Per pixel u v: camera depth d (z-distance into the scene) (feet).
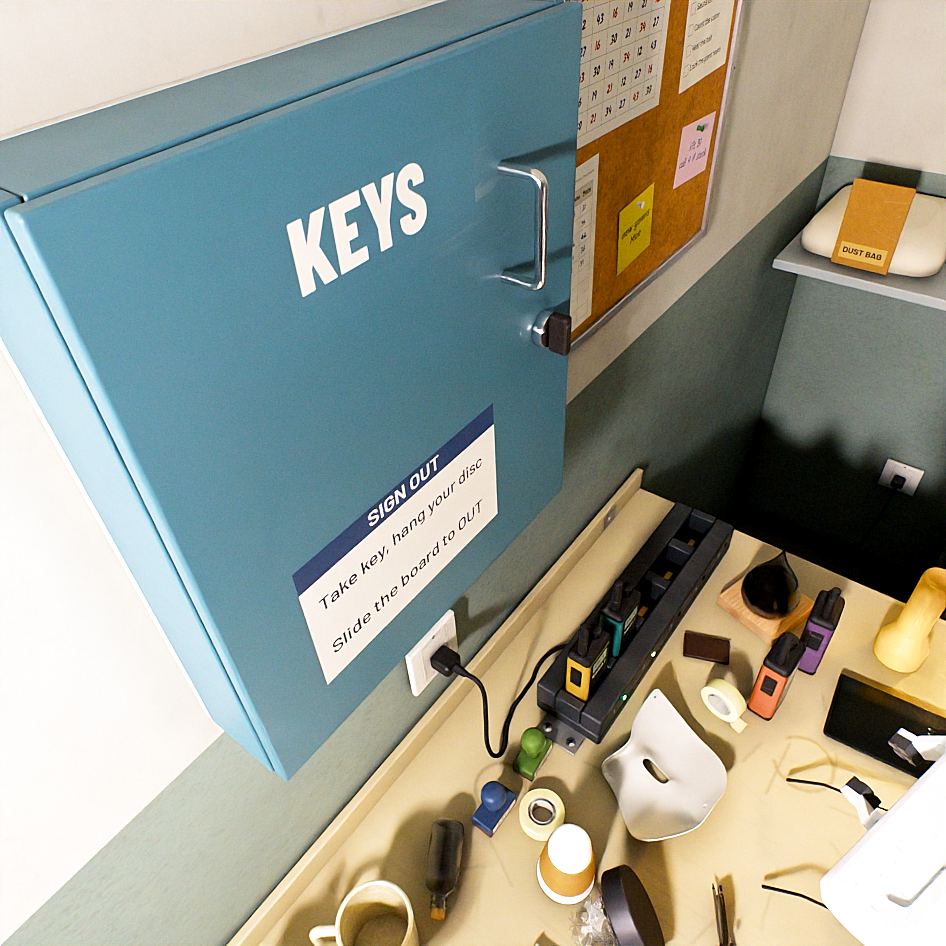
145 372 1.104
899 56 4.595
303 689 1.775
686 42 2.711
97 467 1.286
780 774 3.073
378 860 2.911
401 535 1.863
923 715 3.186
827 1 3.904
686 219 3.375
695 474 5.565
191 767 2.091
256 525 1.424
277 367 1.312
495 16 1.547
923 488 6.114
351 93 1.213
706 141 3.207
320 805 2.794
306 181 1.207
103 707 1.743
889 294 4.440
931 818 1.551
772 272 5.119
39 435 1.365
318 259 1.290
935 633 3.531
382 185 1.345
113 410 1.087
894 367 5.702
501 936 2.694
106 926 2.058
